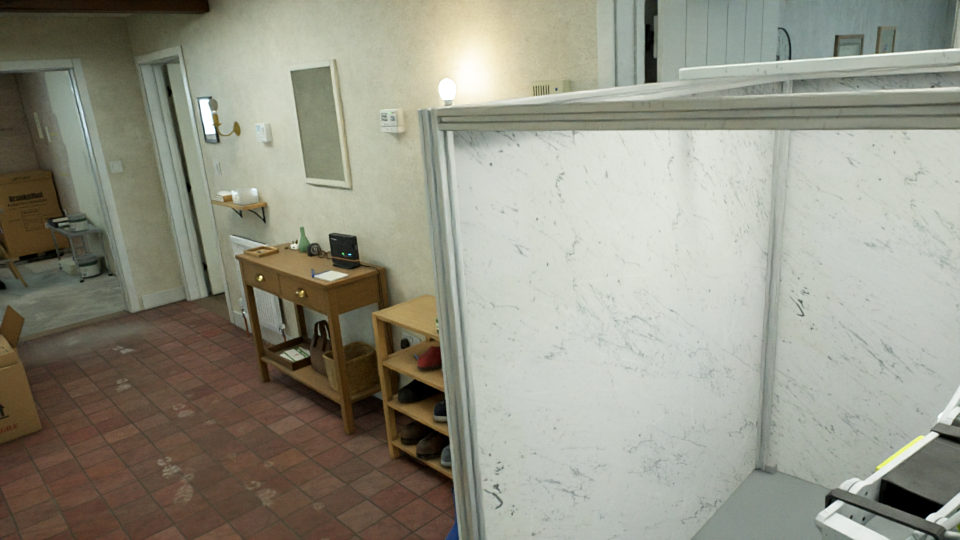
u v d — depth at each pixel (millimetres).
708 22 2256
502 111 538
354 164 3239
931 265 1115
